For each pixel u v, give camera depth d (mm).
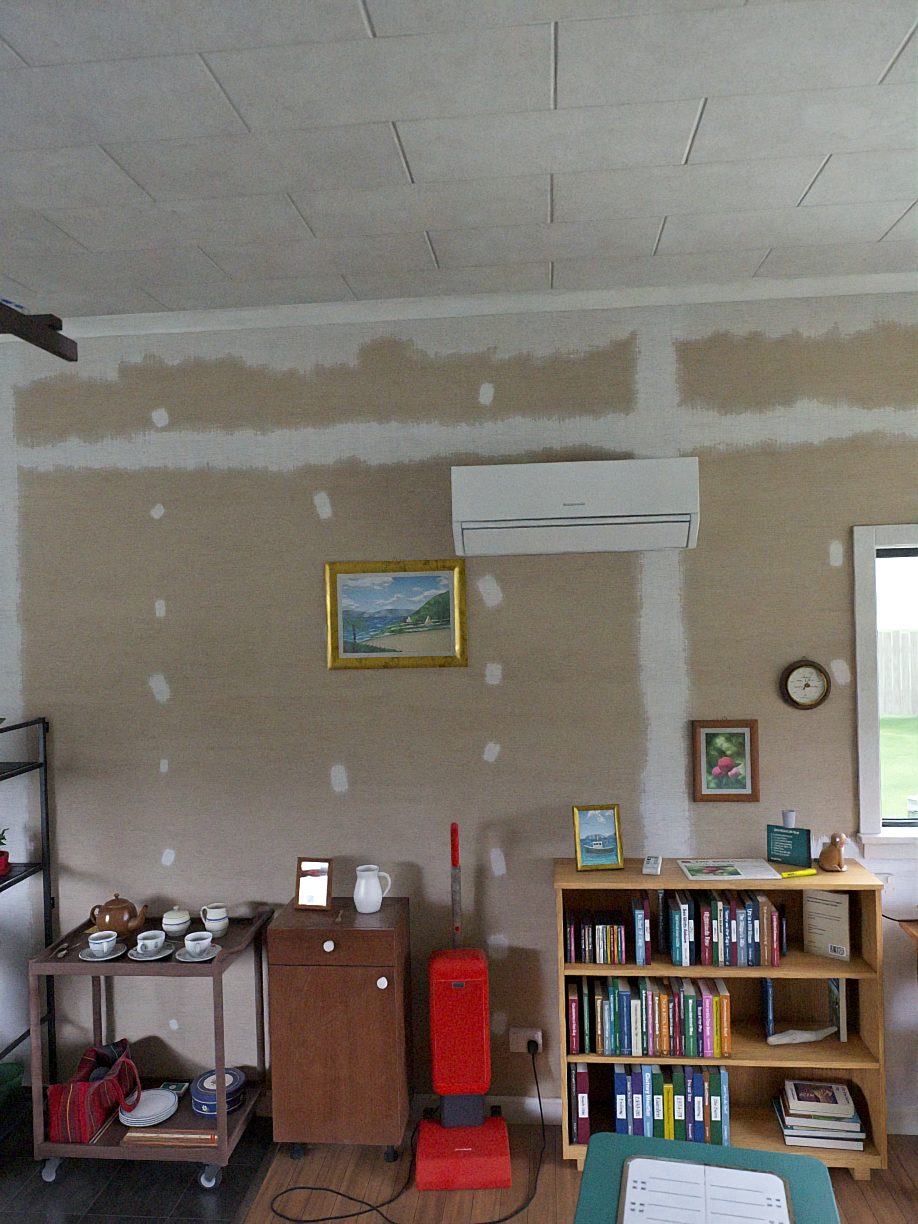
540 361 3140
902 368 3028
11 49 1675
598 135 2048
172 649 3279
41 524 3319
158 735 3289
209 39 1661
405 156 2122
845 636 3057
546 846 3162
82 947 3045
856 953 2945
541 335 3139
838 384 3048
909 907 3050
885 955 3060
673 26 1660
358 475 3206
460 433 3170
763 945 2862
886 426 3035
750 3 1600
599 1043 2888
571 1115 3009
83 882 3324
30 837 3340
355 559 3211
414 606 3185
